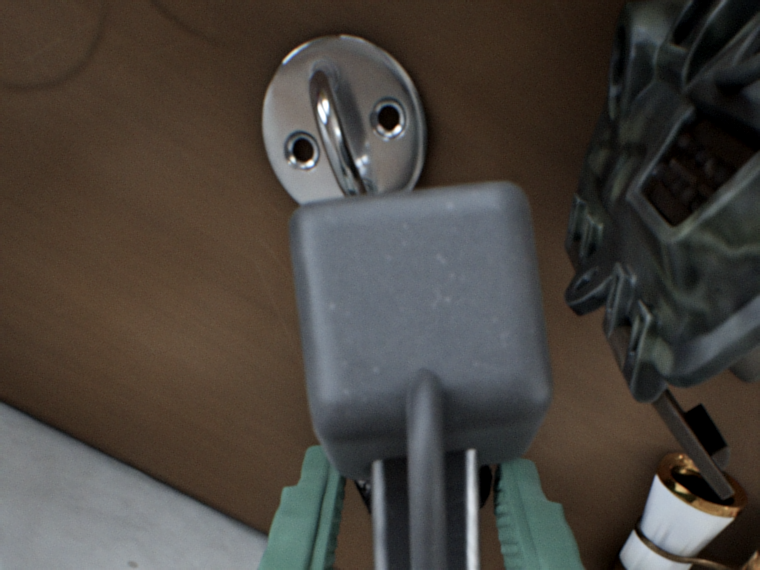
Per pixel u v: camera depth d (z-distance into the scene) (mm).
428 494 80
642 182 162
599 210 212
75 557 255
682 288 137
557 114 242
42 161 247
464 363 87
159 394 282
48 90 239
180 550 284
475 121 242
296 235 88
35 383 280
